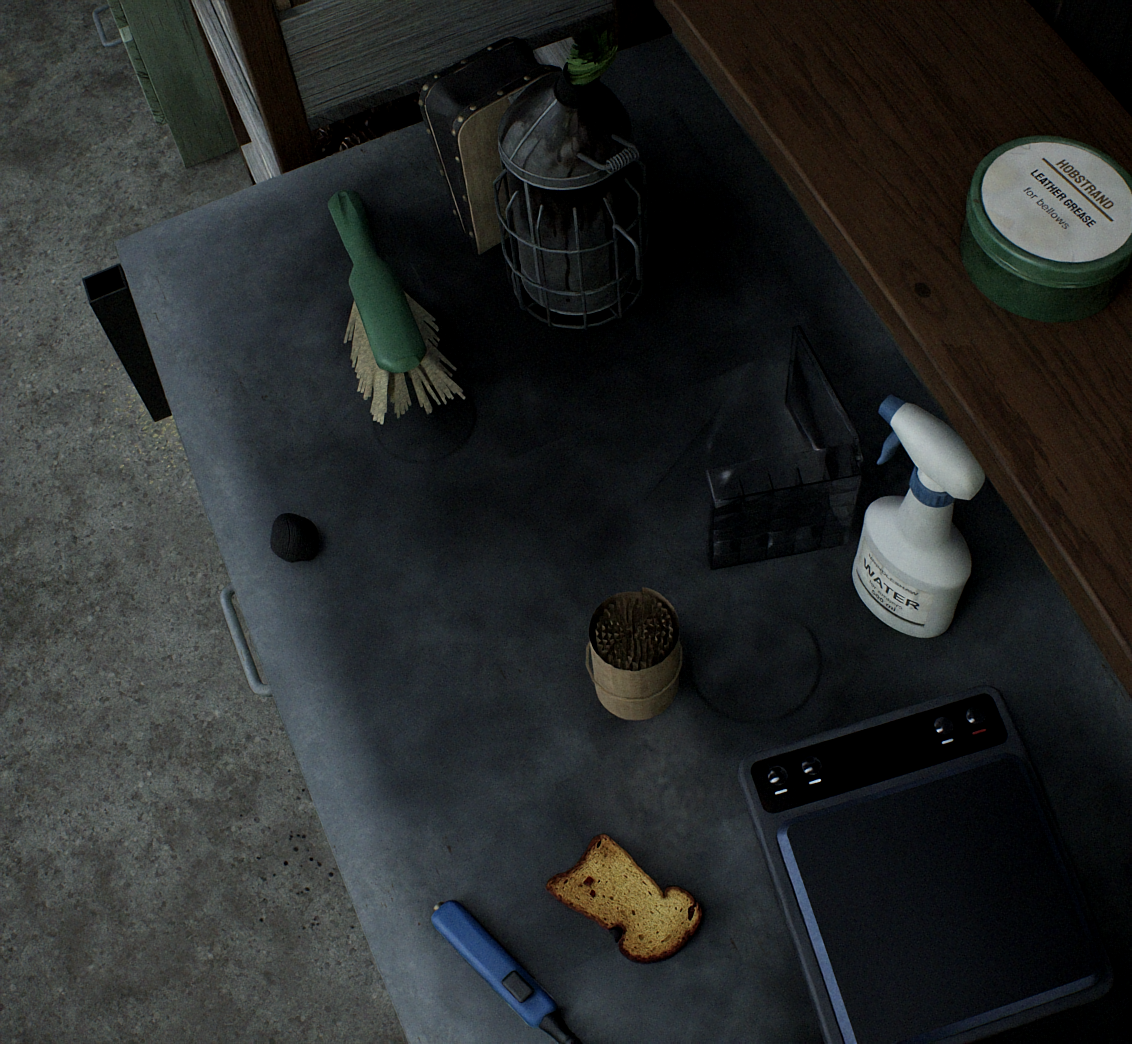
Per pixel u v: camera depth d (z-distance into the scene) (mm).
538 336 1298
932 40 837
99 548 2229
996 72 822
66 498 2278
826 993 980
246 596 1196
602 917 1037
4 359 2425
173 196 2571
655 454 1231
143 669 2123
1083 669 1107
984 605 1140
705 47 848
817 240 1328
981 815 1015
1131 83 798
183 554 2212
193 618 2157
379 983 1875
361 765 1118
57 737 2080
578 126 1107
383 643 1166
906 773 1053
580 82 1058
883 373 1252
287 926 1921
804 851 1015
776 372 1261
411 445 1254
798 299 1297
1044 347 726
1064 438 700
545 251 1225
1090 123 798
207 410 1289
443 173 1295
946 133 801
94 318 2450
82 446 2324
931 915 984
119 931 1932
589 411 1256
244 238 1383
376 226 1376
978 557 1161
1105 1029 972
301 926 1920
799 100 820
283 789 2017
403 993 1030
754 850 1062
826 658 1130
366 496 1233
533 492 1222
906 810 1022
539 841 1078
